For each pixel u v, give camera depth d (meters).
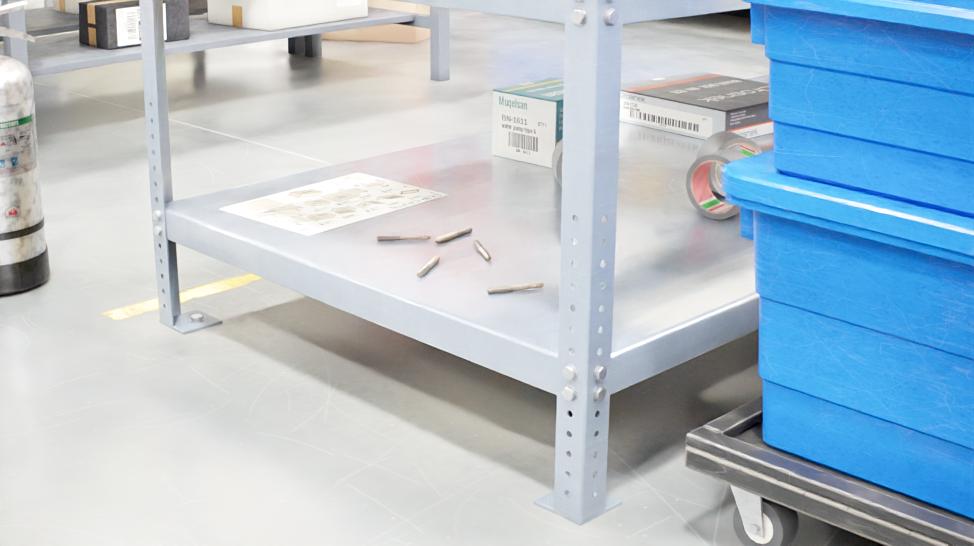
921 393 1.260
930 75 1.168
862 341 1.296
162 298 2.107
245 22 3.898
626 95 2.636
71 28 4.051
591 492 1.519
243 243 1.902
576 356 1.465
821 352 1.336
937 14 1.121
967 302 1.191
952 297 1.202
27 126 2.205
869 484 1.344
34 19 4.209
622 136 2.534
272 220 1.986
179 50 3.590
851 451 1.346
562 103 2.267
